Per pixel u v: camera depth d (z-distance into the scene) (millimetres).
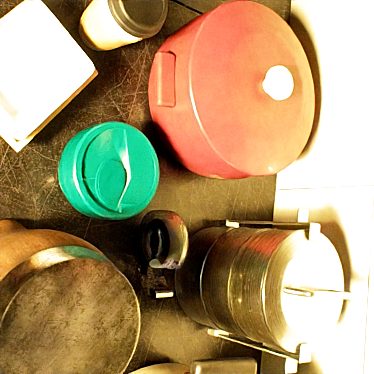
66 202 525
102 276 352
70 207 527
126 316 365
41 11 467
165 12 482
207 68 521
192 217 627
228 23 541
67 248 355
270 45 569
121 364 364
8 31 448
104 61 558
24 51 479
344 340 595
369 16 640
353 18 661
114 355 361
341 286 551
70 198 491
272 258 487
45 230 394
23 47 477
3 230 452
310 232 515
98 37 506
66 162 478
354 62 648
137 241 576
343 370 589
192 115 522
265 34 565
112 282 357
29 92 481
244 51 544
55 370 334
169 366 539
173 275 606
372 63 625
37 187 506
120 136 499
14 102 470
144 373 520
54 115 483
